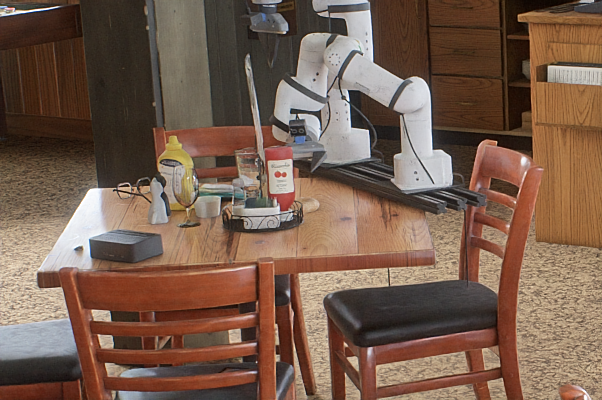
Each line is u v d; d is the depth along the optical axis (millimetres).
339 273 6613
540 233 7018
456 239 7103
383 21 9115
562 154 6880
